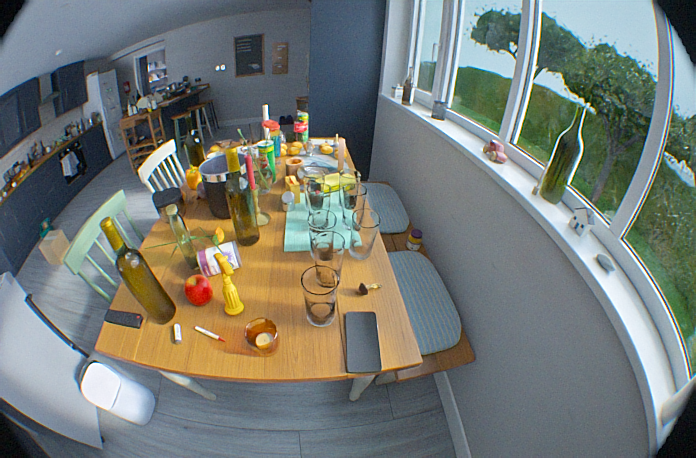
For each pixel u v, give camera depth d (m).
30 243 1.240
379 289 0.611
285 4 2.729
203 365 0.411
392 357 0.466
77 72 1.738
